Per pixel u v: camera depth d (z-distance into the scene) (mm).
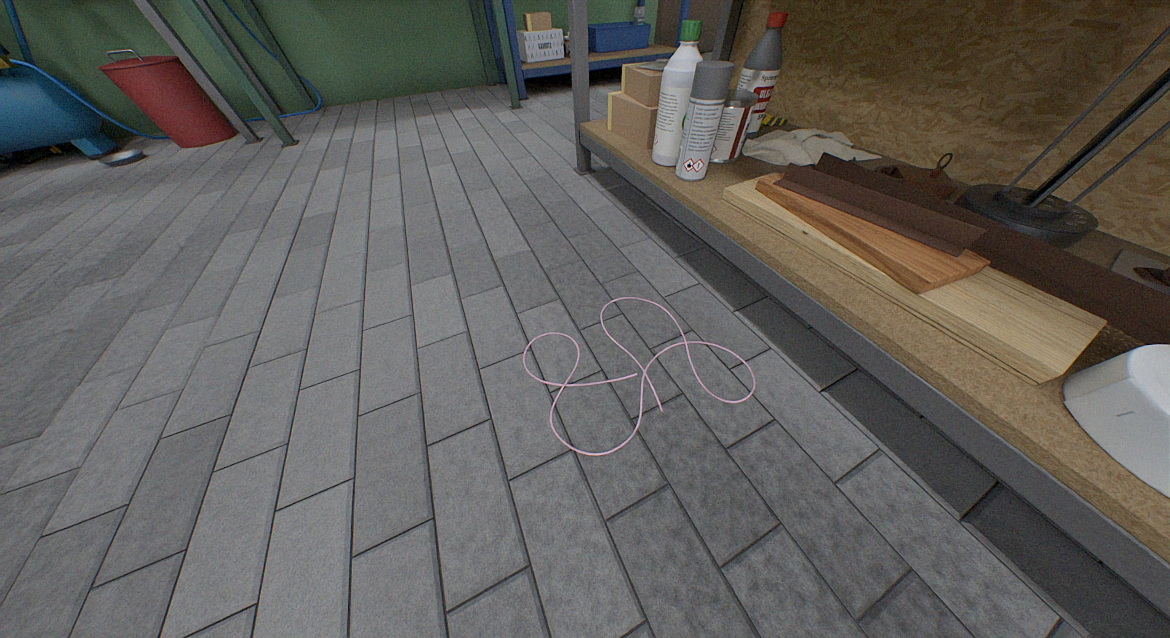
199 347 564
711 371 499
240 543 354
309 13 1532
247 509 379
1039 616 292
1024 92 508
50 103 1147
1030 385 297
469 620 307
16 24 1077
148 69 1177
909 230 397
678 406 459
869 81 691
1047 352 291
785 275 441
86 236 859
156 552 348
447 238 790
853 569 324
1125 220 461
